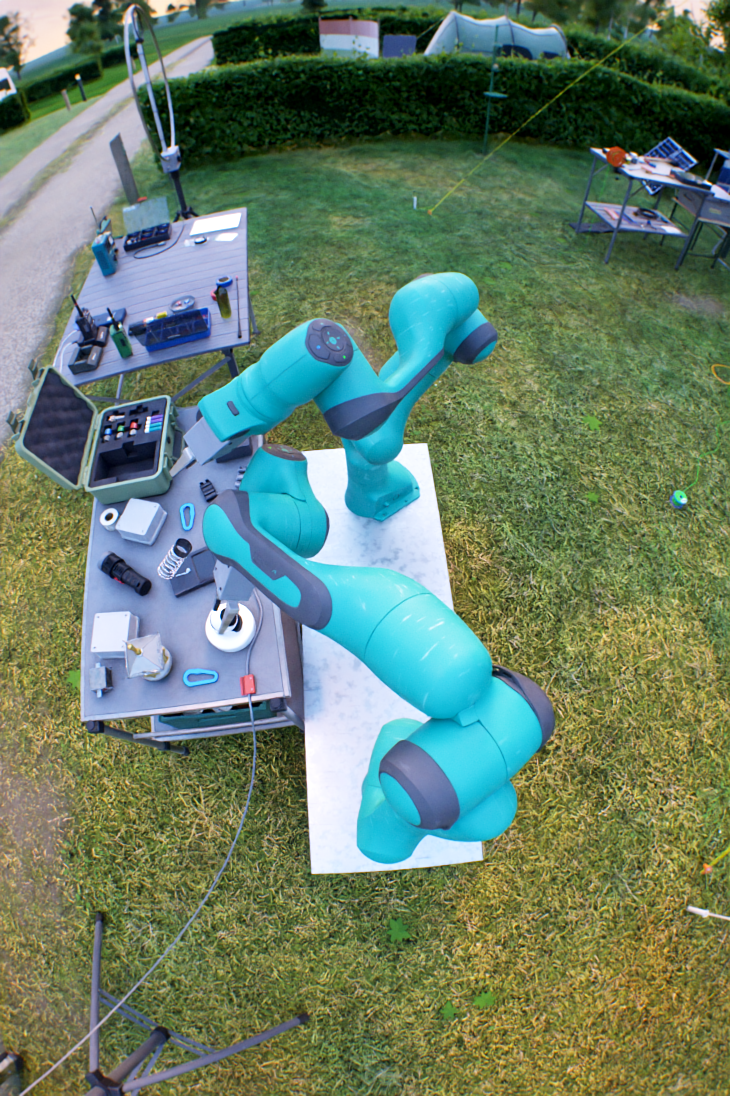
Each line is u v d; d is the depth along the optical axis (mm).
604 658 1597
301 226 3032
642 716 1499
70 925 1190
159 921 1226
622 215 2446
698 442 2054
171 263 1603
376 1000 1114
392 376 708
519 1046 1007
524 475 1963
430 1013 1088
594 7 26908
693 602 1682
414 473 1476
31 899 1219
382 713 1157
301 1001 1115
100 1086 590
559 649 1626
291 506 658
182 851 1341
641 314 2535
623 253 2900
